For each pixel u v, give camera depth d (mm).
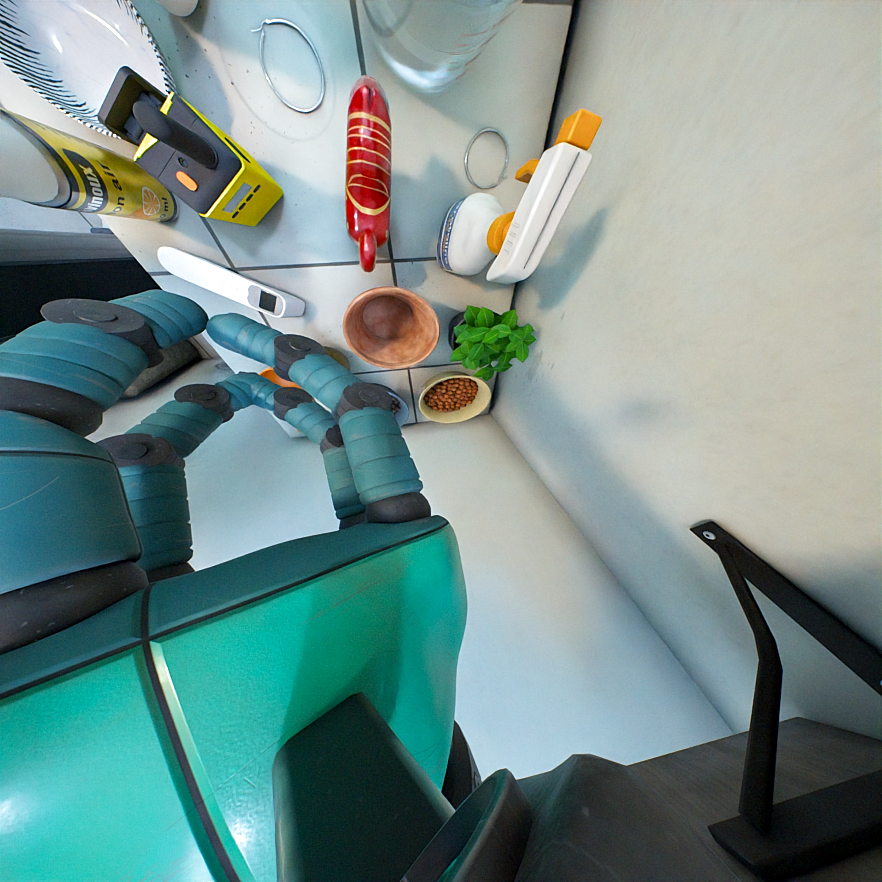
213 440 599
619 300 237
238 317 82
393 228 302
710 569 209
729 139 148
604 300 253
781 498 159
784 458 154
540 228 165
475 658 266
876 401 120
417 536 57
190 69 201
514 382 481
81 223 703
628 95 194
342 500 96
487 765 211
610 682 248
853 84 110
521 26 209
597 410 293
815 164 123
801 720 166
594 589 314
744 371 163
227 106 217
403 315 383
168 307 72
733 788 127
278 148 239
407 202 285
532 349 397
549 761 212
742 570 182
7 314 378
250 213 237
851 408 128
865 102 108
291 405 109
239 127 226
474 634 282
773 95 130
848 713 151
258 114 223
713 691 229
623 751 214
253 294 304
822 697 160
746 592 163
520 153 268
